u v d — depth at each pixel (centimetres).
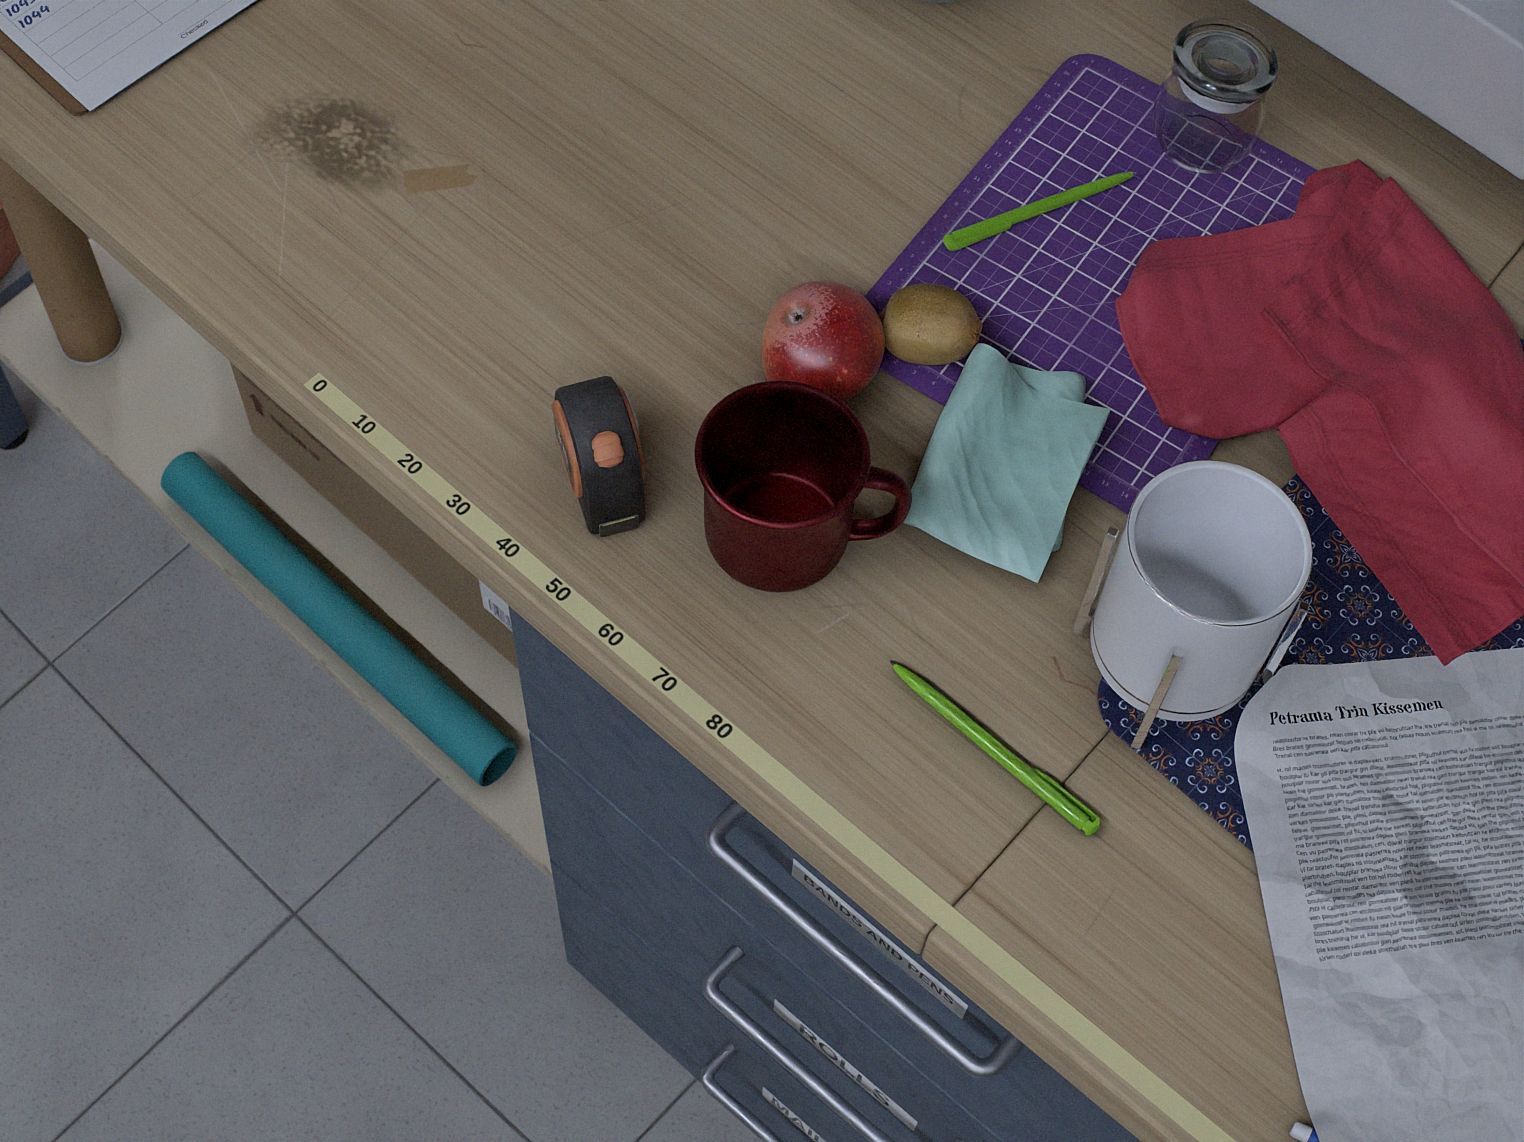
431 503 107.3
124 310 198.6
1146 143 121.7
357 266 115.2
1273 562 96.8
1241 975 95.3
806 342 107.1
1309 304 113.6
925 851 98.2
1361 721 102.0
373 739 198.7
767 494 107.7
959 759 100.7
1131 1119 93.1
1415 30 116.1
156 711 199.4
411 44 124.4
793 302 108.9
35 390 194.3
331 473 180.9
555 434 109.7
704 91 122.9
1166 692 95.1
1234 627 90.1
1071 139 121.5
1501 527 106.8
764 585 104.1
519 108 121.8
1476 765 100.9
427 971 186.9
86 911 188.3
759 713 101.7
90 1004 183.6
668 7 126.6
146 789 195.0
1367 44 119.8
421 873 191.8
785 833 100.5
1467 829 99.0
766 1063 148.7
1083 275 116.1
